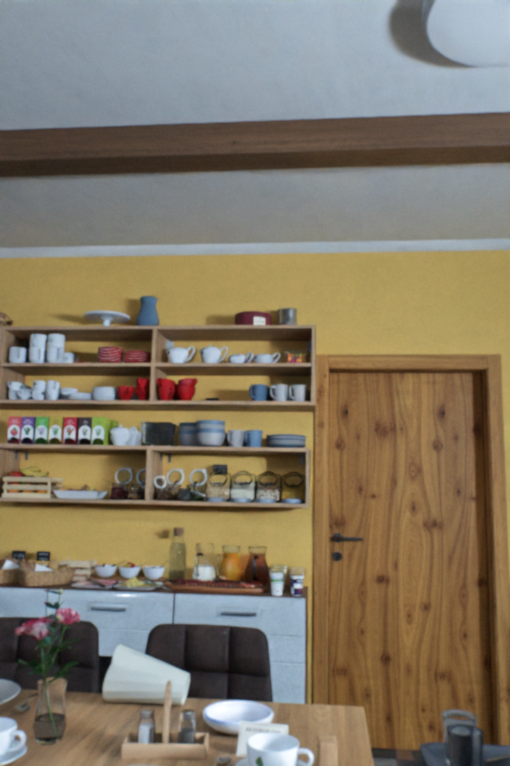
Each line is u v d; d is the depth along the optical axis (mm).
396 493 3684
